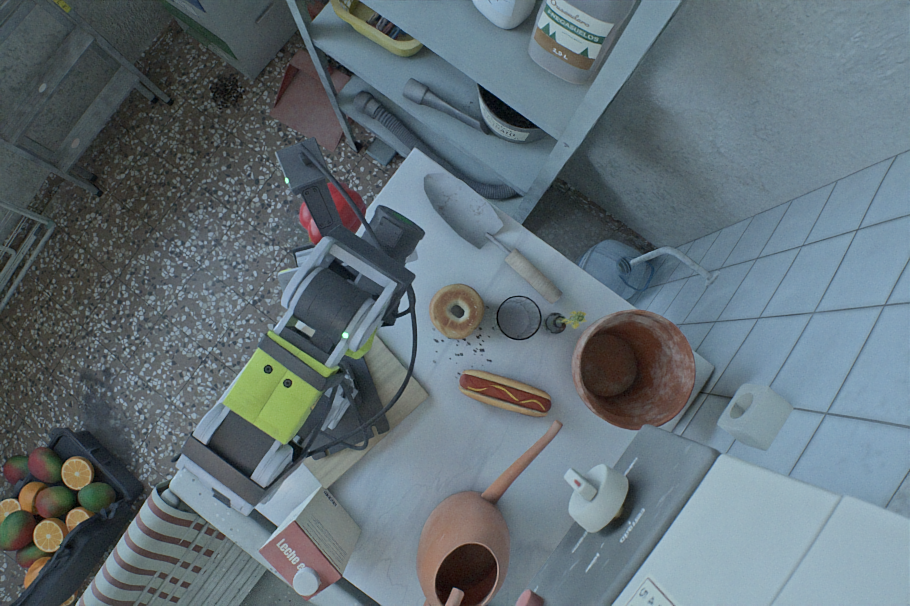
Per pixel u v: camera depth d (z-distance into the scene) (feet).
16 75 4.571
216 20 4.863
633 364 2.963
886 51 2.147
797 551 0.692
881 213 2.362
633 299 5.529
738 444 2.360
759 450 2.189
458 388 2.974
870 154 2.659
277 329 1.639
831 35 2.243
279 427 1.612
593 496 1.177
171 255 5.944
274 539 2.313
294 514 2.579
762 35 2.540
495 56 2.660
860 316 2.083
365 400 2.894
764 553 0.751
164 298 5.903
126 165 6.032
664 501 1.091
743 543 0.812
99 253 5.944
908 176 2.331
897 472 1.461
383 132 4.855
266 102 6.098
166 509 2.876
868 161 2.710
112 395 5.807
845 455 1.691
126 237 5.960
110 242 5.955
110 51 4.893
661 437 1.289
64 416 5.784
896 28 2.060
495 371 2.983
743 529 0.836
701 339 3.458
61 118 5.414
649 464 1.253
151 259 5.940
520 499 2.925
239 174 6.025
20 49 4.450
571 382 2.979
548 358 2.990
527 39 2.669
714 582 0.809
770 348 2.634
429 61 3.751
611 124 4.261
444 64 3.750
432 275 3.028
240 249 5.952
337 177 6.026
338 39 3.763
